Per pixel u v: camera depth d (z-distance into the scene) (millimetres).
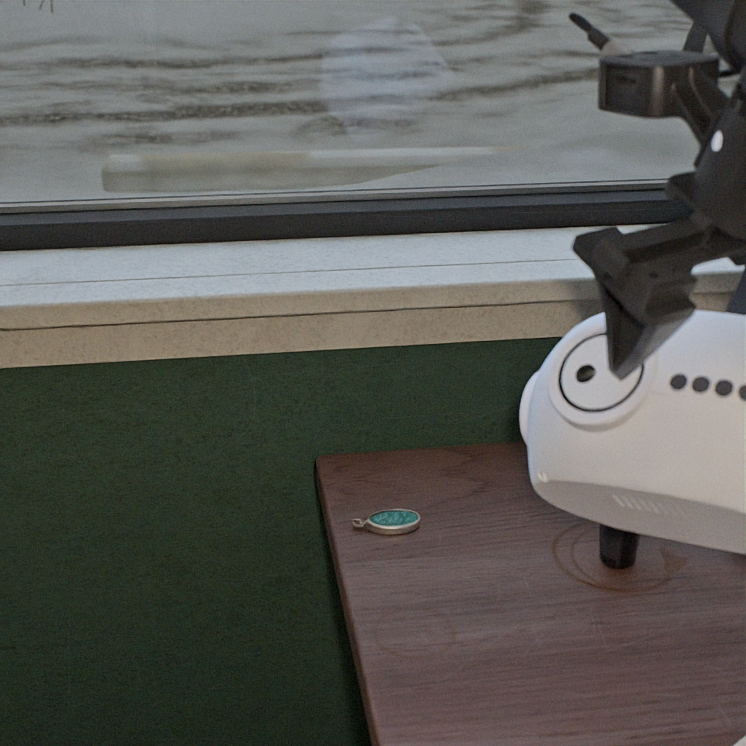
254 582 1107
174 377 1002
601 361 586
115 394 1000
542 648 725
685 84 536
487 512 872
